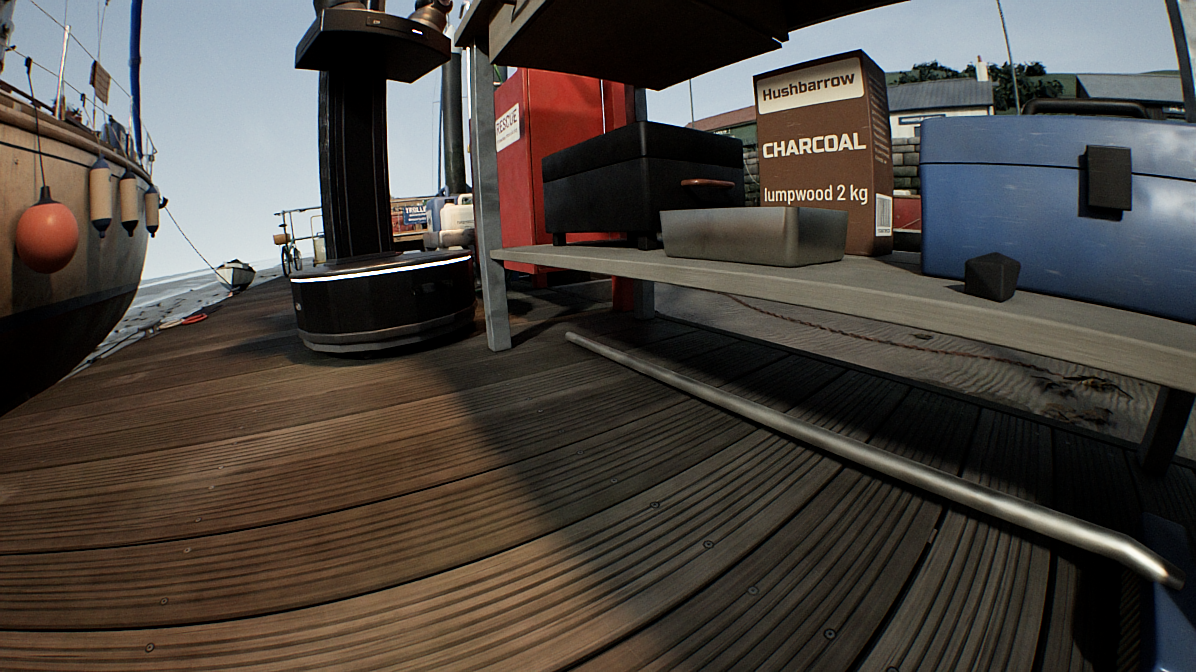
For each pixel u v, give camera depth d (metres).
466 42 0.841
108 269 1.591
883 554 0.276
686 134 0.619
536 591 0.300
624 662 0.226
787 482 0.417
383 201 1.228
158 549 0.252
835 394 0.624
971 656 0.140
